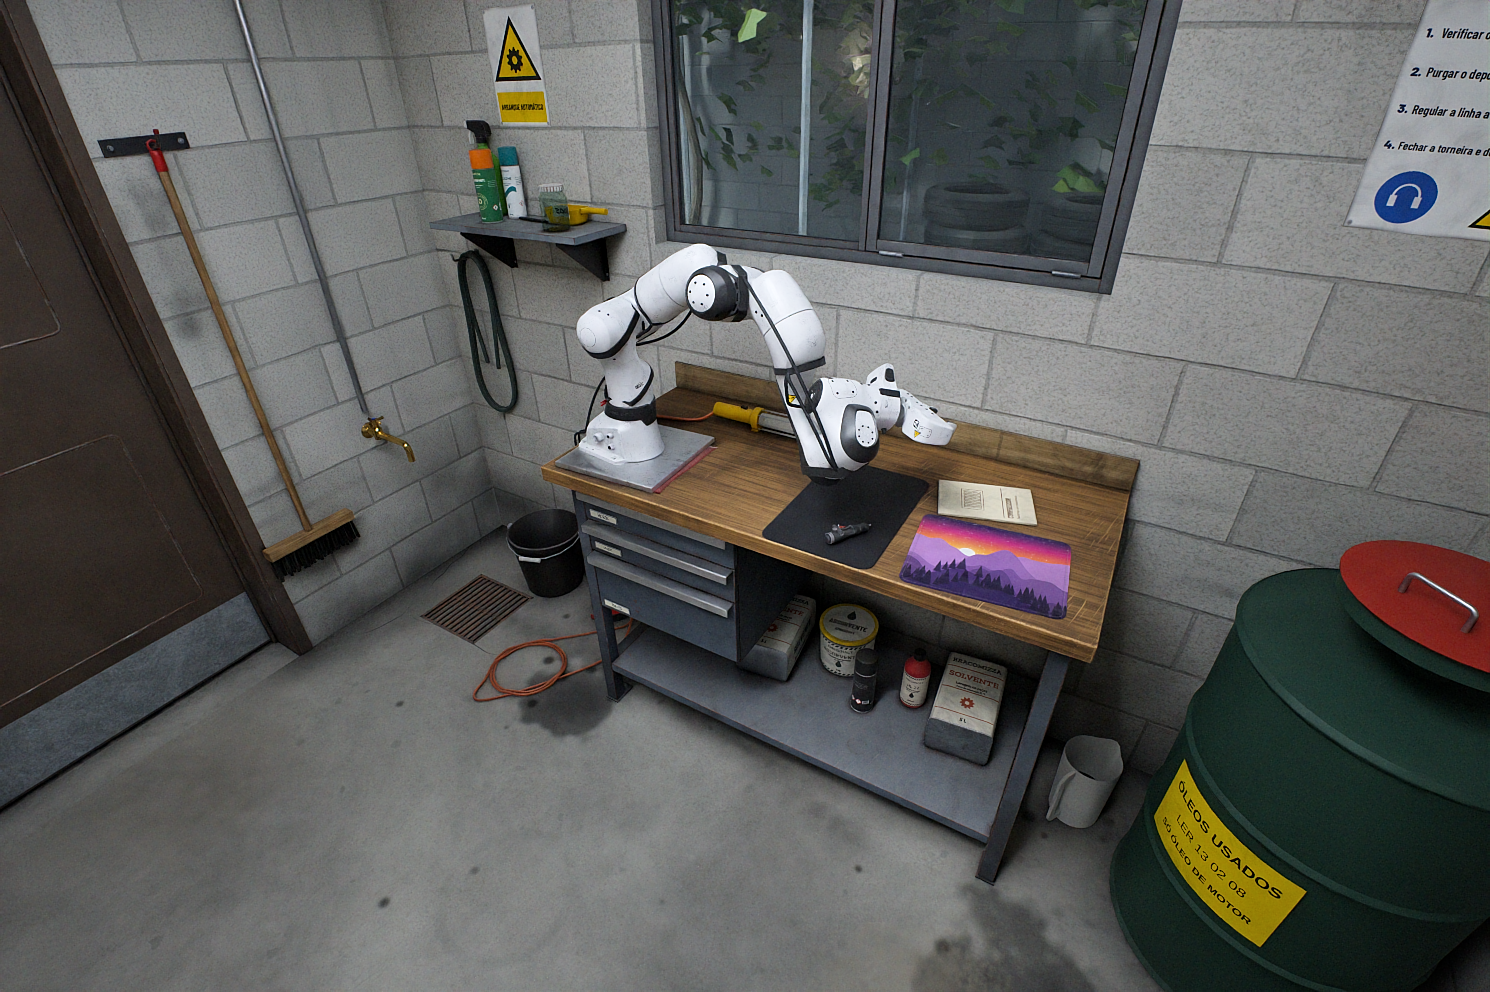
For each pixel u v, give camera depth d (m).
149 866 1.724
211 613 2.235
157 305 1.764
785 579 1.927
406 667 2.337
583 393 2.399
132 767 1.984
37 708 1.870
